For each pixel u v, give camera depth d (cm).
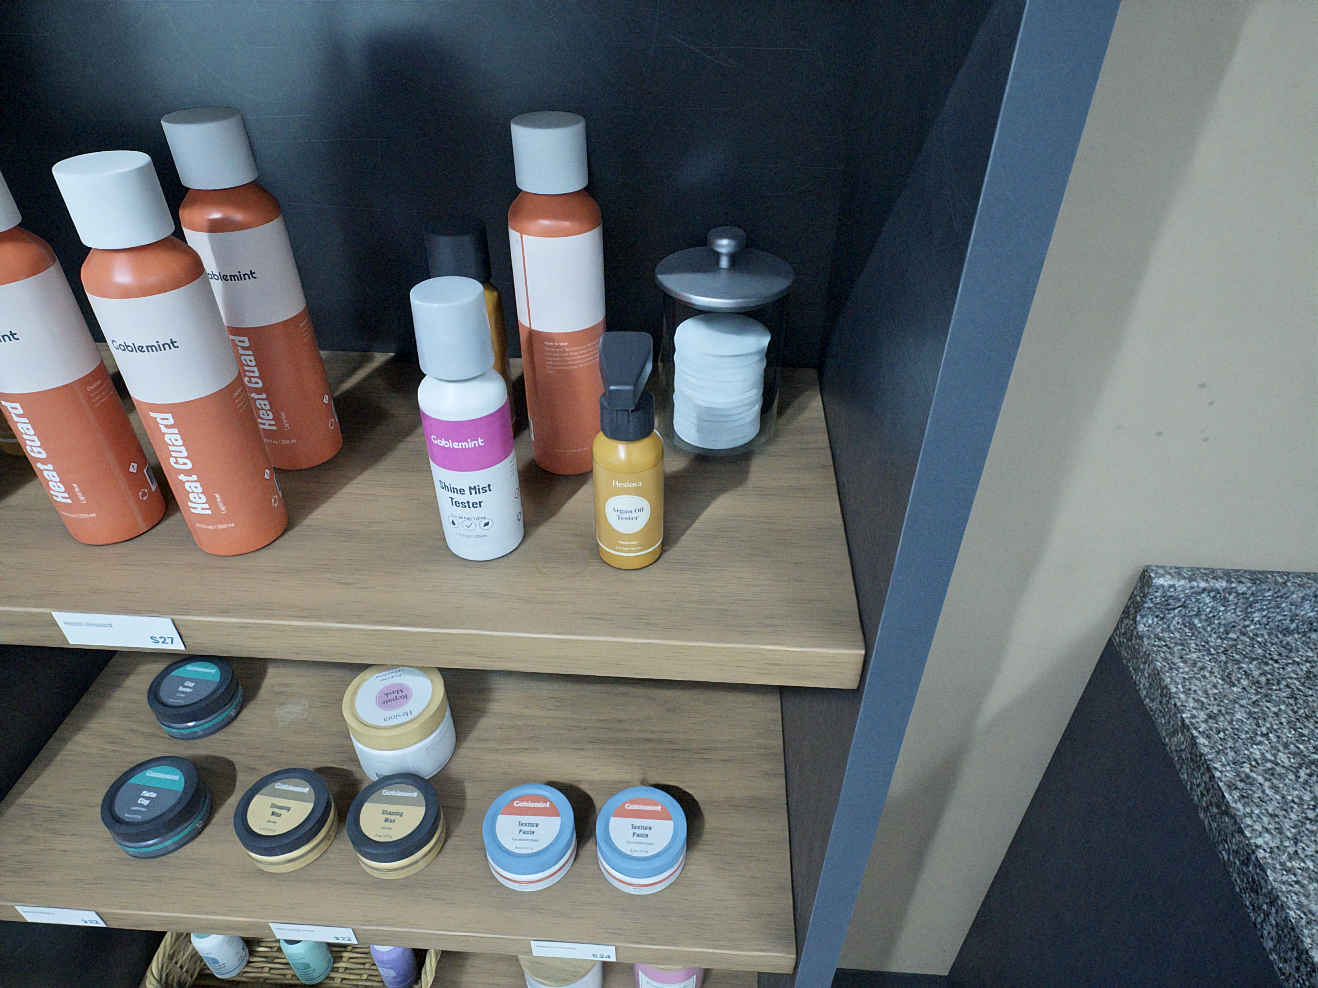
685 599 42.3
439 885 62.5
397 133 53.4
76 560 44.3
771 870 63.7
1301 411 62.8
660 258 57.4
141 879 62.7
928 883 106.5
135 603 41.8
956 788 93.9
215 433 40.3
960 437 31.0
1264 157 52.3
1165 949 66.9
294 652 42.1
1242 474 66.5
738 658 40.4
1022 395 63.4
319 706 75.6
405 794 64.4
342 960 87.6
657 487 41.4
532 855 60.6
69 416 40.6
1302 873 55.7
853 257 48.3
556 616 41.3
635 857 60.5
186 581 43.1
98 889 62.1
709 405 50.2
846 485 47.3
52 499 43.6
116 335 36.7
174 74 52.1
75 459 41.8
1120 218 55.1
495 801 63.9
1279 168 52.6
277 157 54.8
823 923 53.7
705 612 41.6
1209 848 61.8
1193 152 52.4
